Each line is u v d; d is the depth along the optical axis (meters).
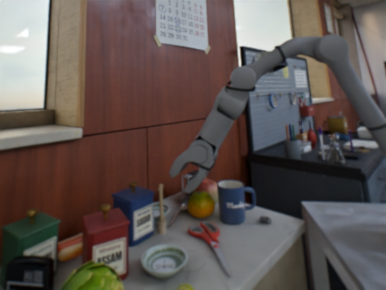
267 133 1.430
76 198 0.720
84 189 0.739
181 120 1.054
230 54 1.386
